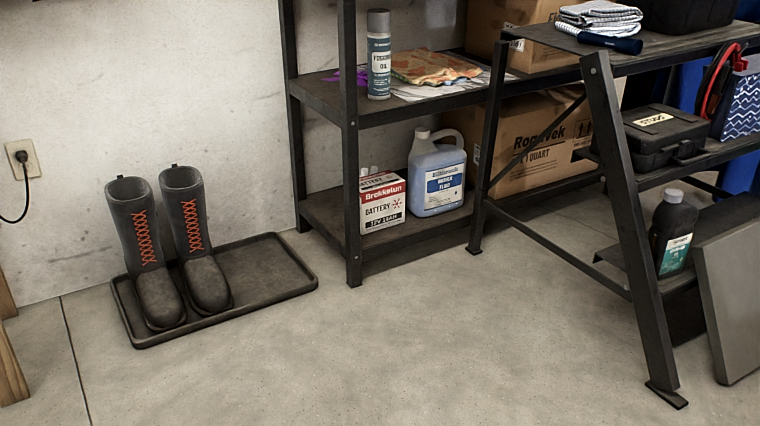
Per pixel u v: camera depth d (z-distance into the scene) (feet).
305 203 6.918
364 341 5.564
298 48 6.333
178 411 4.856
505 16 6.455
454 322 5.794
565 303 6.044
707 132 5.059
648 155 4.768
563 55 6.567
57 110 5.402
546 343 5.543
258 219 6.980
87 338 5.597
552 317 5.858
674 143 4.871
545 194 7.243
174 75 5.797
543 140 6.959
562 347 5.497
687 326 5.746
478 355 5.408
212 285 5.824
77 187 5.778
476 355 5.408
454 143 7.394
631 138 4.796
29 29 5.030
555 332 5.672
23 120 5.296
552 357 5.387
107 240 6.156
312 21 6.285
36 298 6.034
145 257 5.731
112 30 5.354
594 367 5.281
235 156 6.490
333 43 6.516
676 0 5.267
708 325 5.047
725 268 5.033
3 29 4.937
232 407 4.892
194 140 6.178
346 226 5.954
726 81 5.157
